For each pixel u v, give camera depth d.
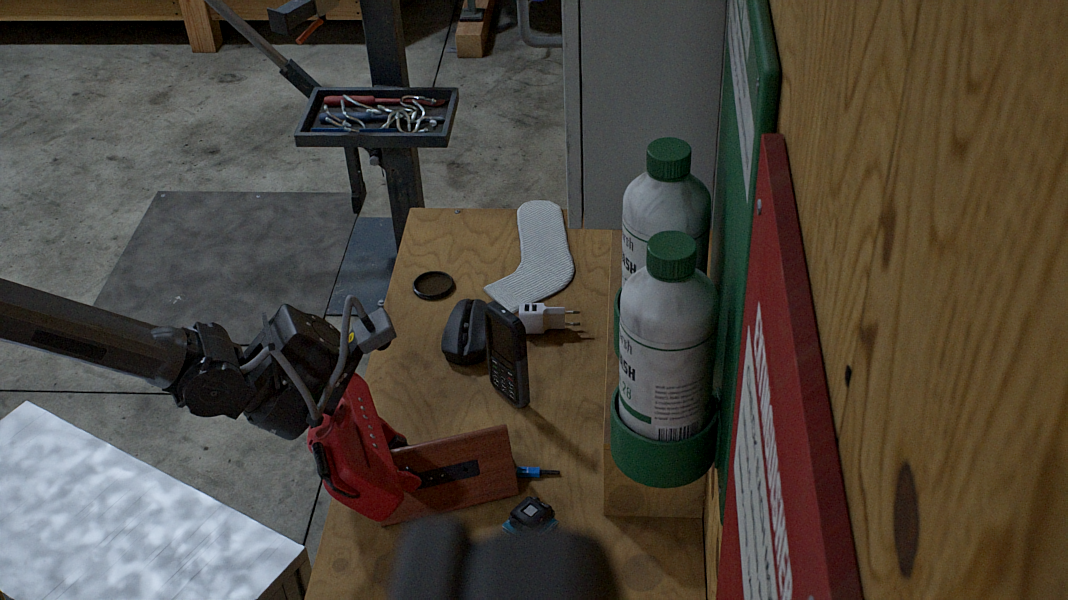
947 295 0.288
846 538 0.400
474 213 1.632
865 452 0.385
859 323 0.401
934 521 0.298
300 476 2.500
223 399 1.044
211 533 1.206
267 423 1.093
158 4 3.951
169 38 4.128
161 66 3.968
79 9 3.985
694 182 0.879
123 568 1.176
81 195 3.375
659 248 0.770
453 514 1.215
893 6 0.355
